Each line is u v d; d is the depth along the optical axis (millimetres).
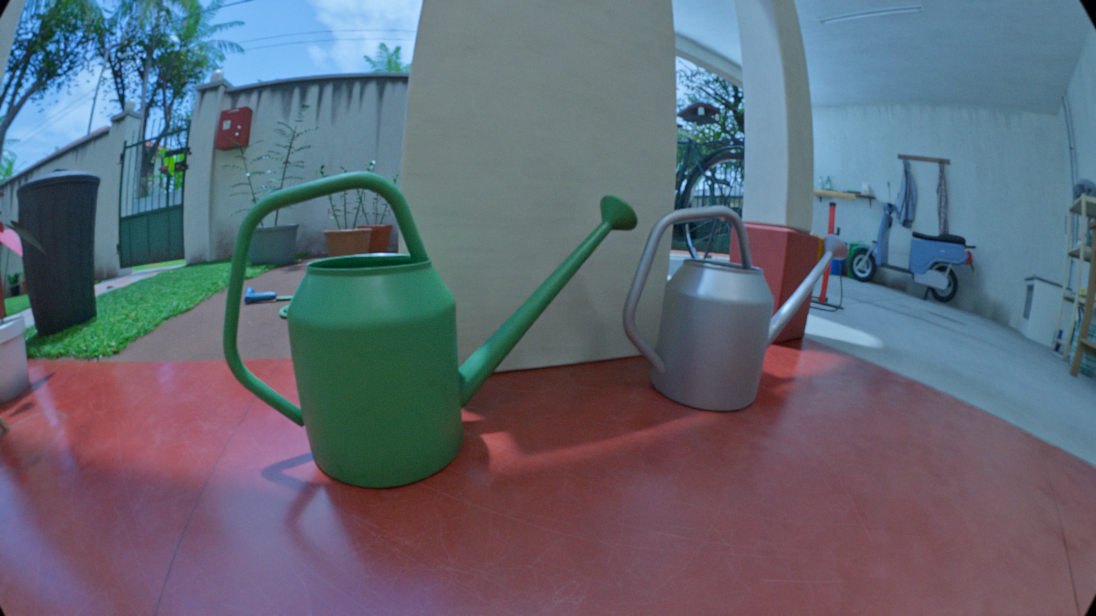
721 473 348
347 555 216
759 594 185
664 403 518
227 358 265
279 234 1807
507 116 502
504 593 208
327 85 2192
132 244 1634
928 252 2339
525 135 520
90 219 454
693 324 487
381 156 2551
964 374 530
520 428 442
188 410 337
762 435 418
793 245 758
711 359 477
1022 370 450
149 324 580
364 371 276
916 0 823
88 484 113
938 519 172
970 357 662
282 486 271
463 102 471
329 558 207
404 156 463
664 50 566
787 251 755
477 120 487
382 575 206
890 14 1221
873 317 1258
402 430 302
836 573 178
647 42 549
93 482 122
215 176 1978
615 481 345
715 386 480
